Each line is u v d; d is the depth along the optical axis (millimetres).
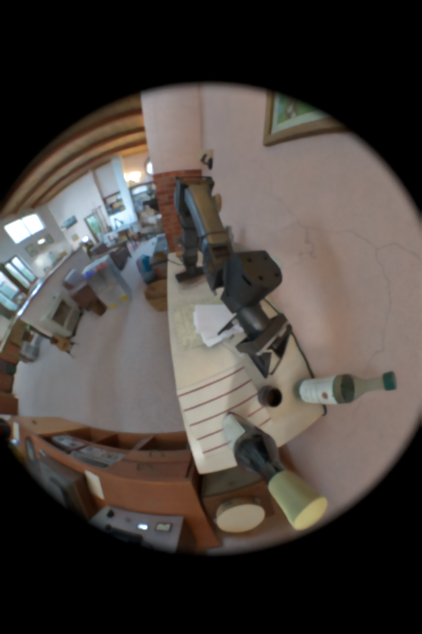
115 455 292
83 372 991
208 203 166
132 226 4333
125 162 1606
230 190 469
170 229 1257
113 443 496
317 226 177
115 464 199
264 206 322
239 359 352
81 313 1537
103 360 1127
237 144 185
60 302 1073
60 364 976
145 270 1939
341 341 195
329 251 177
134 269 2295
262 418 243
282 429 213
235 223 592
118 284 1341
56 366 937
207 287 540
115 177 2015
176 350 372
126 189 2623
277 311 449
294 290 353
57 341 908
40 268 1732
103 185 2041
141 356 1194
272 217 317
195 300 494
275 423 229
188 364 346
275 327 171
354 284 138
